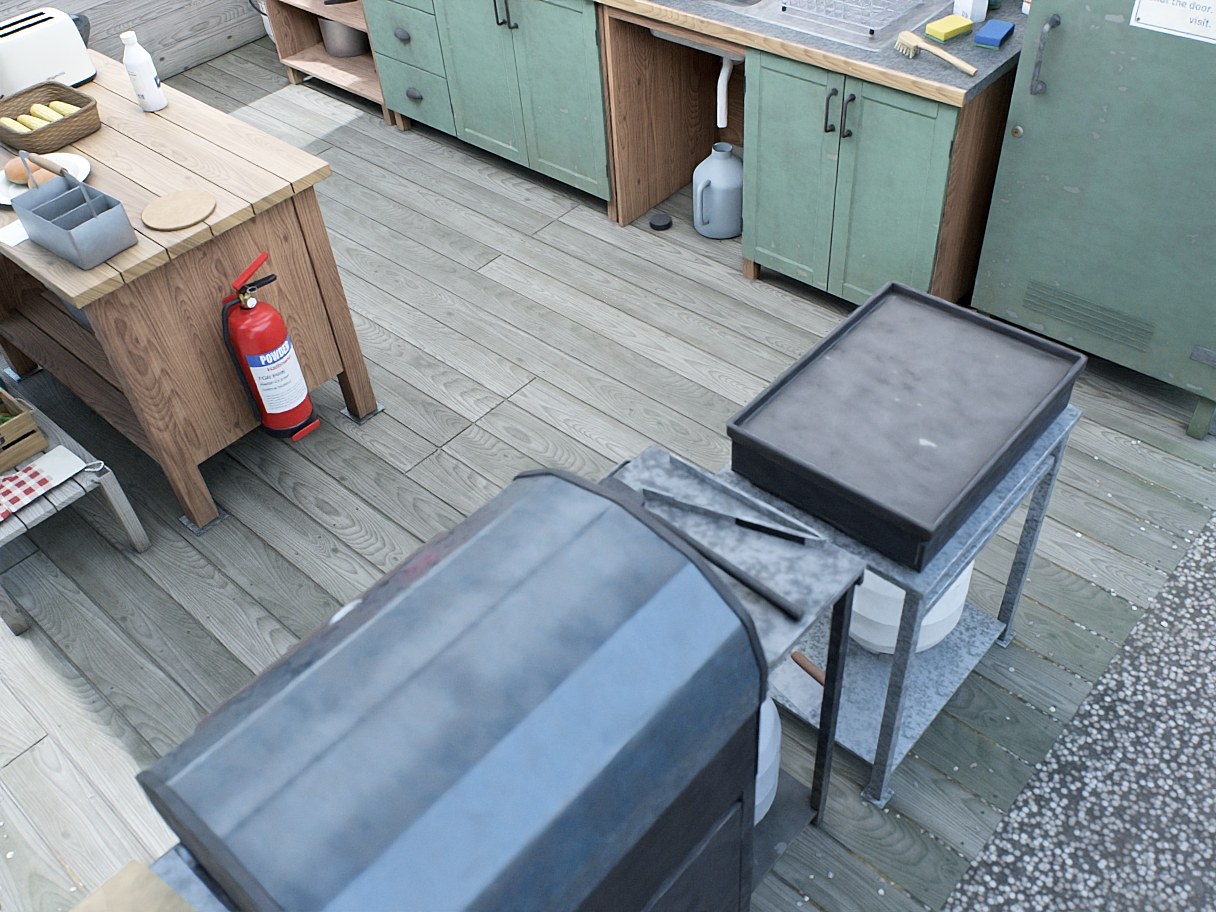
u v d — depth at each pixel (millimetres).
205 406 2994
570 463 3243
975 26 3091
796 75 3176
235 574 3027
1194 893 2222
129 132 3097
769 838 2276
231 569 3041
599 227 4148
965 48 2998
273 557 3062
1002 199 3078
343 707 1310
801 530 1805
